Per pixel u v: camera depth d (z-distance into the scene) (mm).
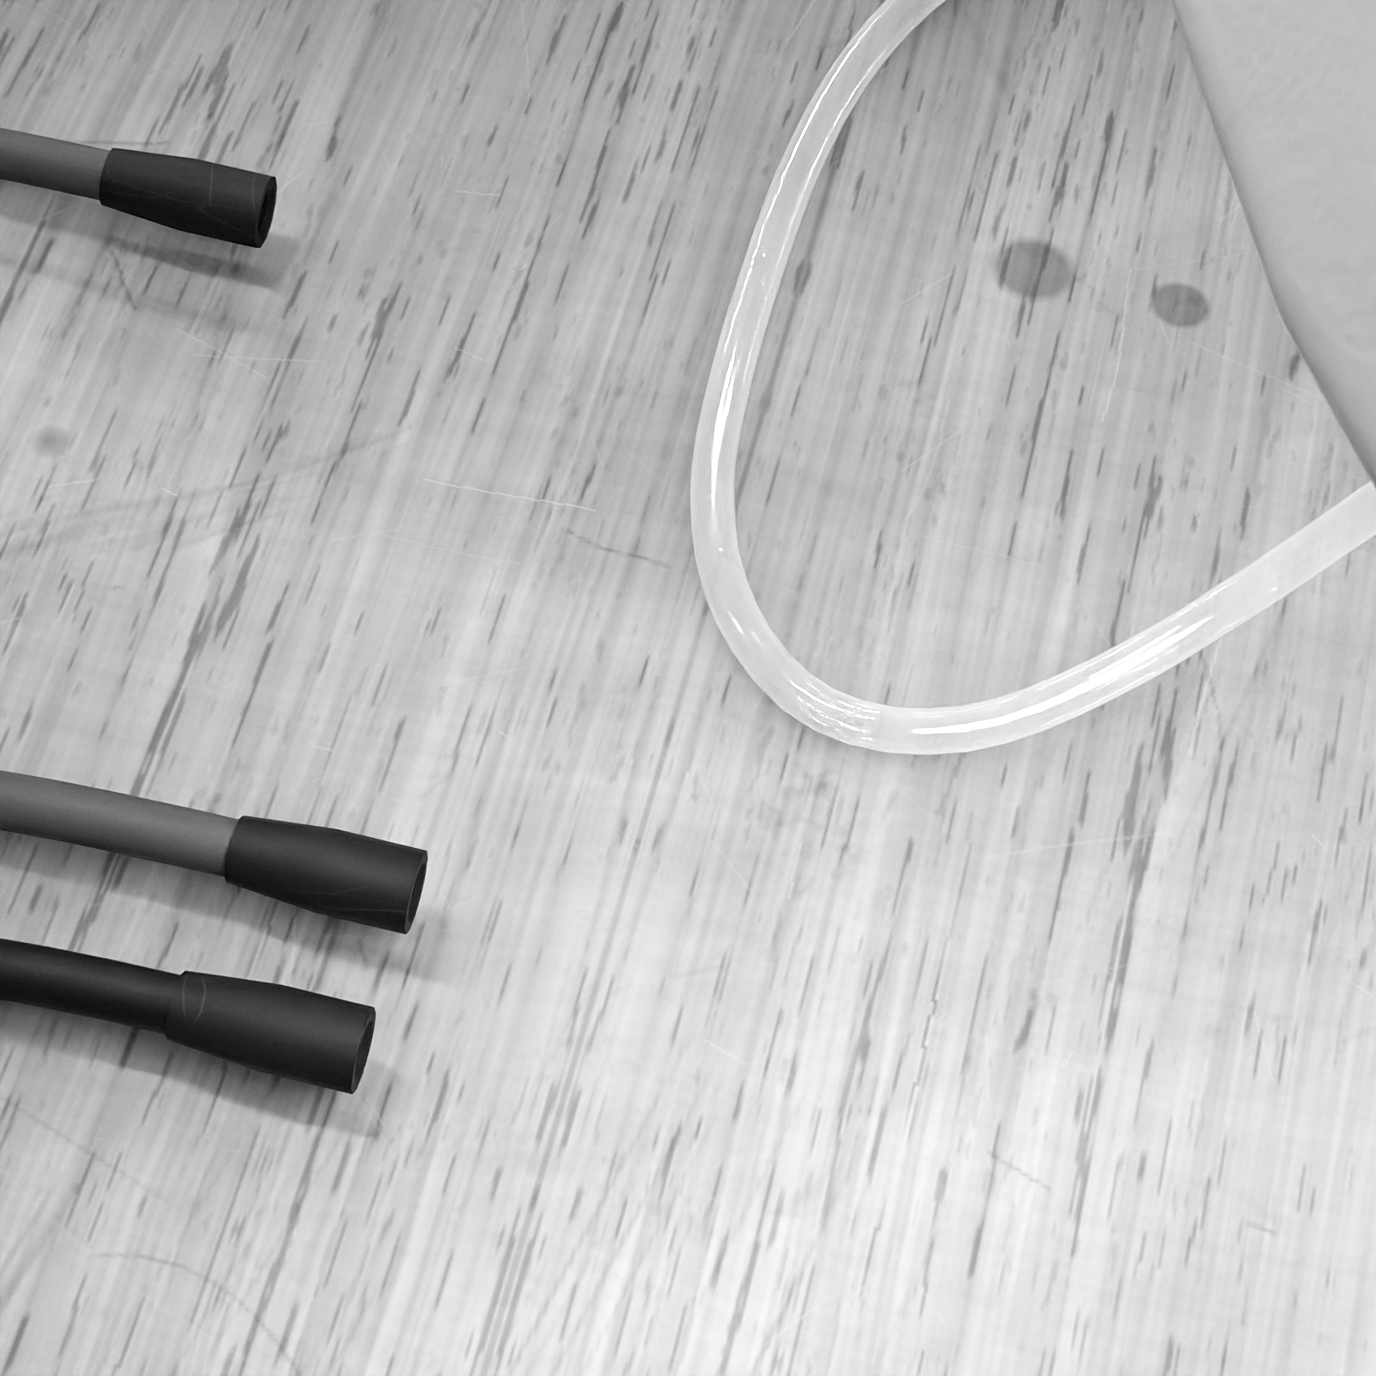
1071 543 509
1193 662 498
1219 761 488
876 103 558
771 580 500
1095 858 477
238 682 482
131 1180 436
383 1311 429
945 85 562
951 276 537
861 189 547
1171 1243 443
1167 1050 460
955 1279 438
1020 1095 454
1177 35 573
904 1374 430
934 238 542
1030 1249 441
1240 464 520
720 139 550
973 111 559
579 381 519
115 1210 434
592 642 491
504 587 495
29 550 492
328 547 497
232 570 493
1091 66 567
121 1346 423
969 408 522
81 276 523
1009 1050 458
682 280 532
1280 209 135
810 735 485
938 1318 435
